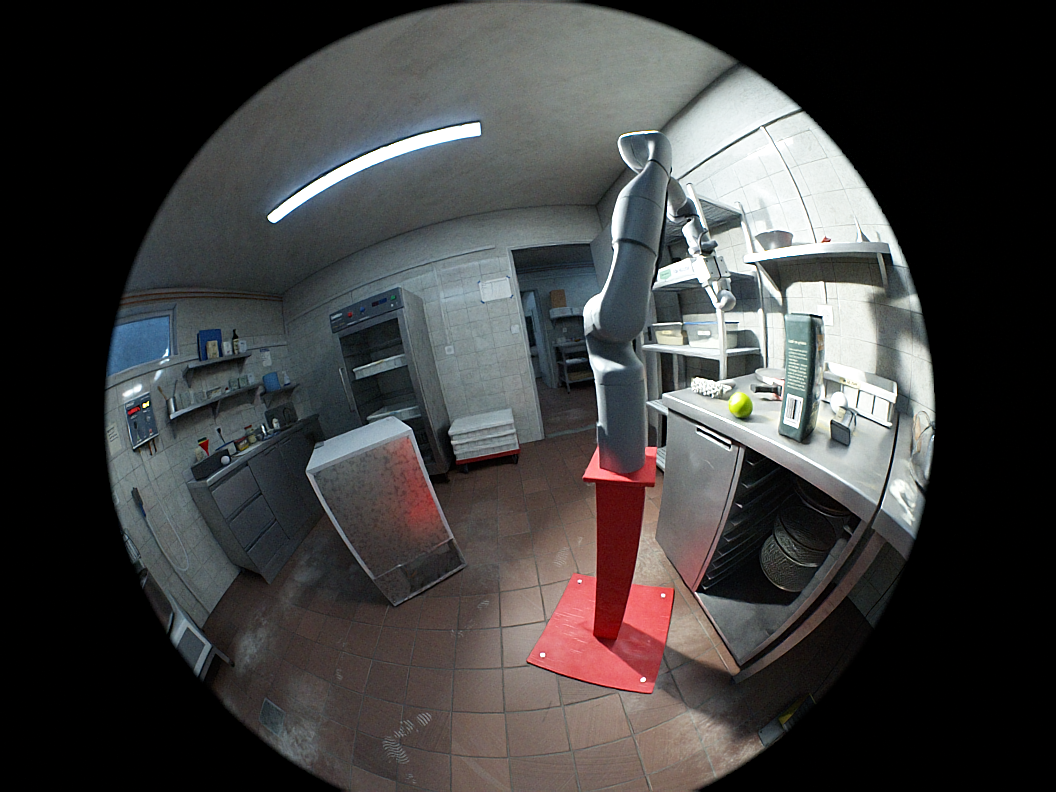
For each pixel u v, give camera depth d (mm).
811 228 279
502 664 648
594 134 889
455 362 2423
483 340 2385
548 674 582
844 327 317
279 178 481
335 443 967
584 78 379
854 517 125
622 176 1381
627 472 433
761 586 490
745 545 569
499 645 738
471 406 2567
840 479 158
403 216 1650
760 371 744
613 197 1666
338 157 628
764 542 576
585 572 1050
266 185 451
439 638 775
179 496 482
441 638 776
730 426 477
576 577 1020
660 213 287
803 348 249
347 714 283
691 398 681
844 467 166
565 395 4367
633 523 455
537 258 3891
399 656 658
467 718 403
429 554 1049
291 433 1547
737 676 253
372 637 734
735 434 461
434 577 1072
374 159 766
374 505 872
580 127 827
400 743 232
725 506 528
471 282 2206
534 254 3646
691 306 1329
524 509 1645
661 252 330
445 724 366
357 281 2058
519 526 1487
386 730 276
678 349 1121
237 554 777
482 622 860
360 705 356
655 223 292
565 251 3654
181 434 615
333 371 2307
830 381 341
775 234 420
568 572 1075
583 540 1266
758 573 550
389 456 905
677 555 786
